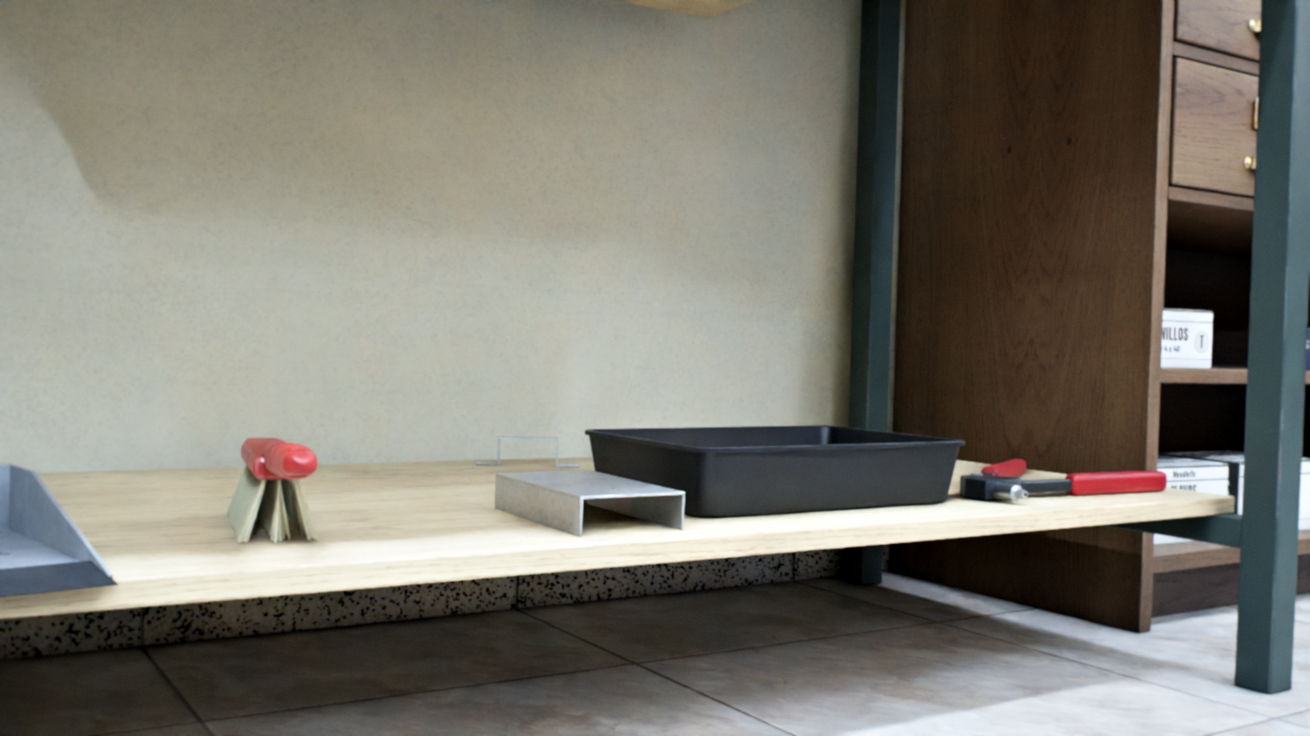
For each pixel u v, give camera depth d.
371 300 1.401
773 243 1.704
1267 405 1.218
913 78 1.801
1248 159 1.542
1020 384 1.626
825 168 1.748
